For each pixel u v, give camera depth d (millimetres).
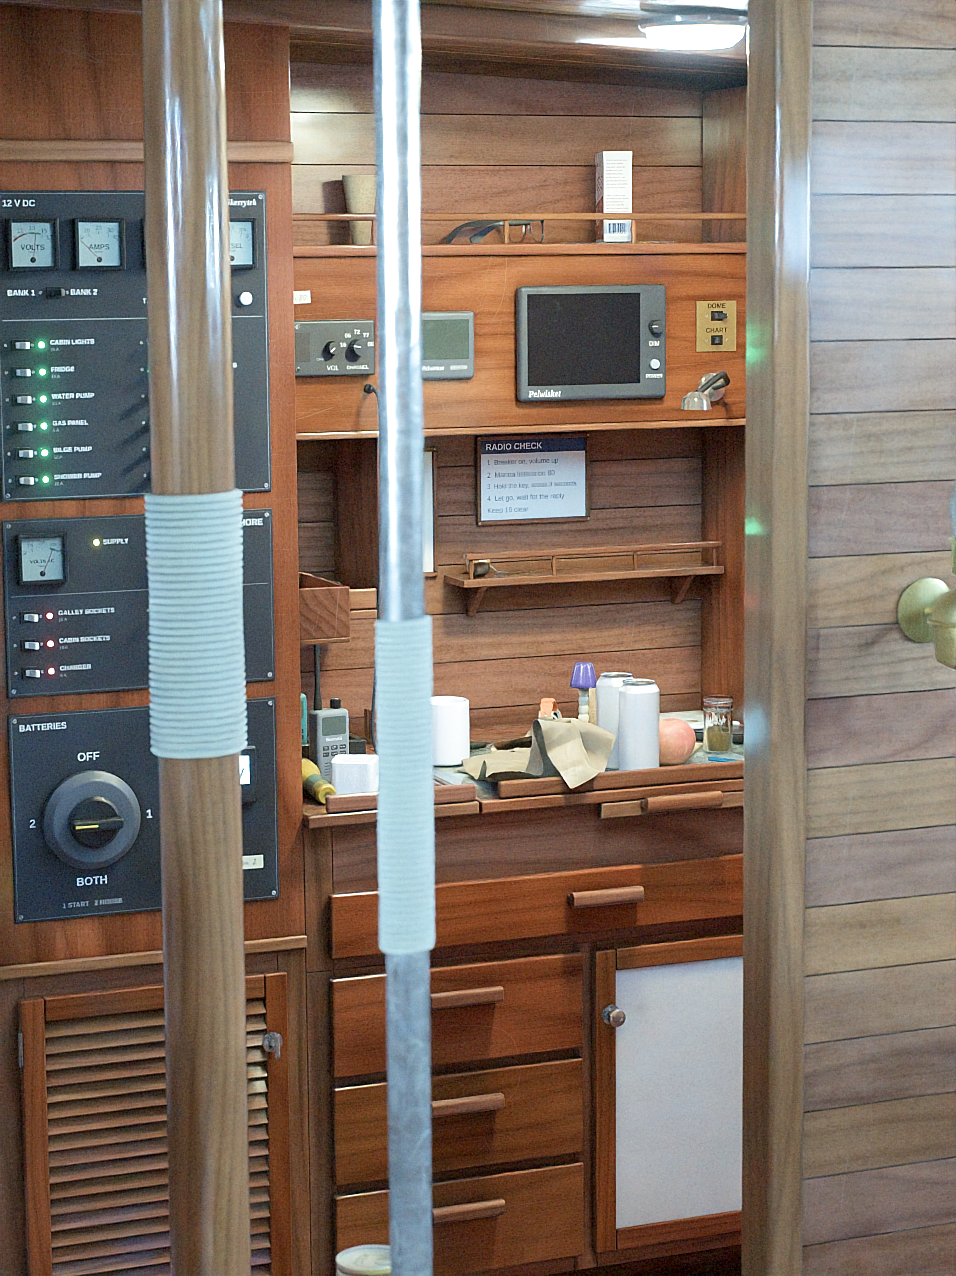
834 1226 3515
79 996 4097
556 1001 4394
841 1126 3500
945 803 3497
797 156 3291
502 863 4351
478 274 4600
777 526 3346
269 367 4102
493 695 4983
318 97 4720
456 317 4577
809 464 3363
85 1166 4144
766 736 3394
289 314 4106
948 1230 3581
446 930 4306
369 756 4358
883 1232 3544
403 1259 2554
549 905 4368
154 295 3047
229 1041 3161
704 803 4408
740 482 4936
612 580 5044
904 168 3360
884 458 3401
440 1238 4370
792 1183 3469
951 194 3392
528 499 4954
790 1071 3447
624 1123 4474
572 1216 4454
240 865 3156
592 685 4578
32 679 4027
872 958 3486
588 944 4425
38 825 4058
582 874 4383
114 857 4085
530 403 4664
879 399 3388
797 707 3385
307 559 4818
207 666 3088
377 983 4274
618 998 4441
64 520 4015
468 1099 4327
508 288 4623
